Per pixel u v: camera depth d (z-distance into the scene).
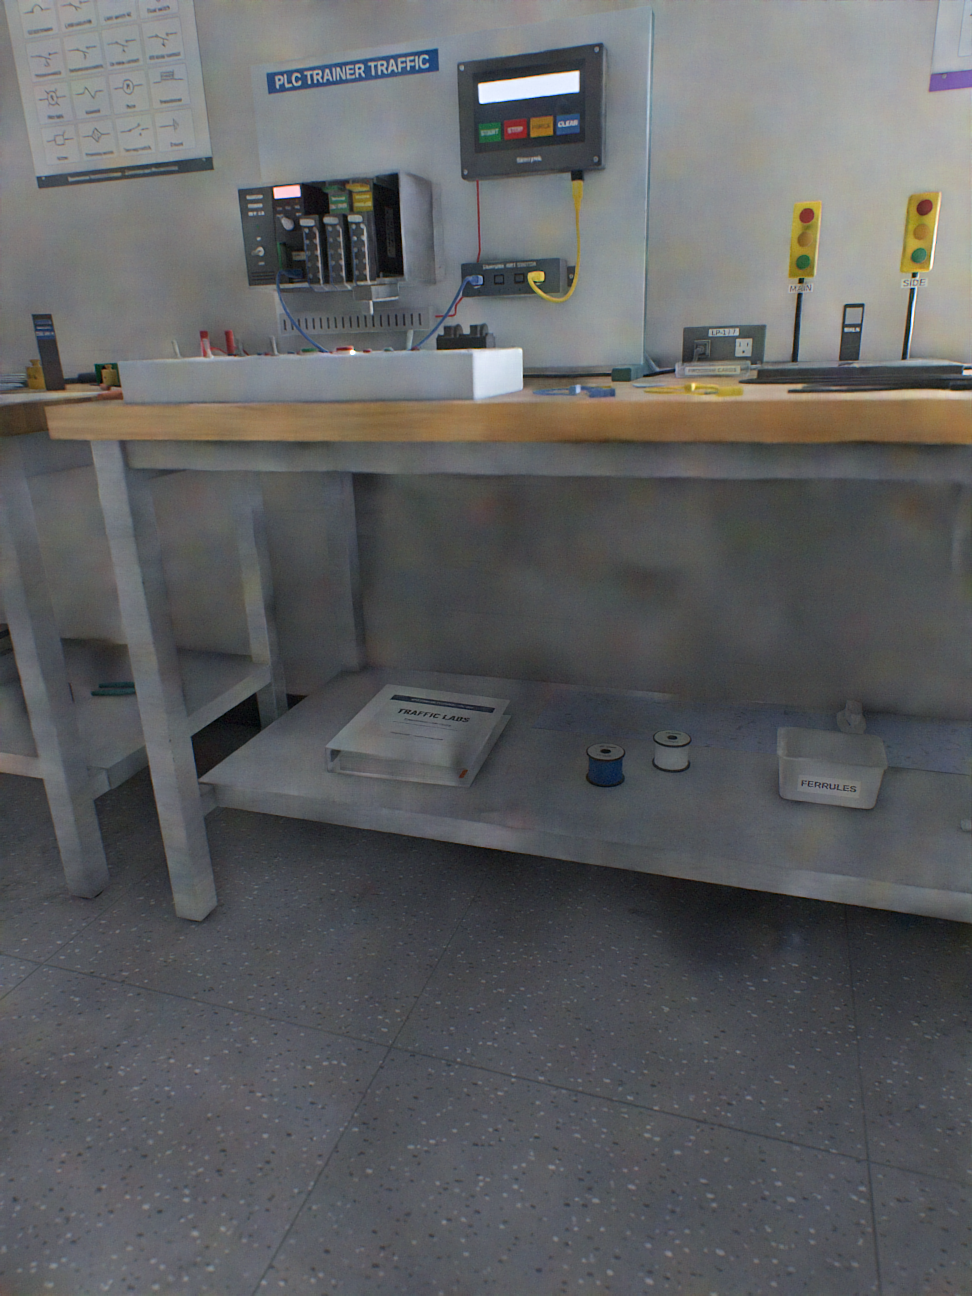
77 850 1.513
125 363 1.138
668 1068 1.159
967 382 0.897
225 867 1.641
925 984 1.290
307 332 1.488
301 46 1.661
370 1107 1.116
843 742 1.421
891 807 1.347
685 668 1.829
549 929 1.438
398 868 1.619
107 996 1.323
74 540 2.235
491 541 1.873
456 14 1.560
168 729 1.354
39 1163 1.054
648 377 1.394
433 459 1.078
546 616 1.890
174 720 1.366
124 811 1.852
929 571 1.617
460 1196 0.996
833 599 1.688
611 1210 0.974
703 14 1.444
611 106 1.268
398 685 1.762
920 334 1.497
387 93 1.359
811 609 1.707
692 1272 0.907
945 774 1.440
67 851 1.523
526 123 1.278
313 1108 1.117
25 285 2.030
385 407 1.023
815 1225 0.950
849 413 0.870
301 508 1.994
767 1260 0.916
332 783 1.480
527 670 1.948
